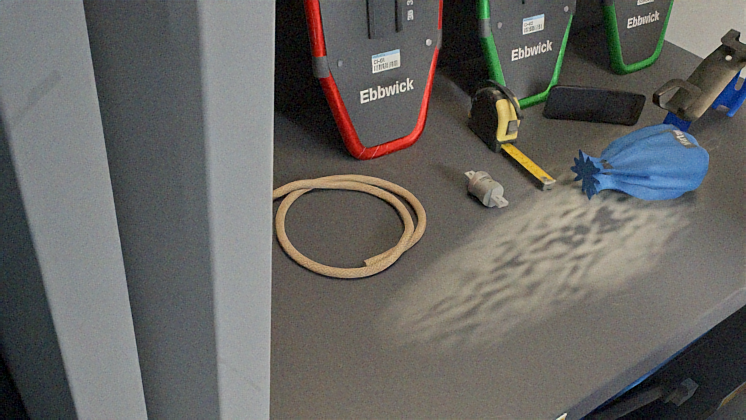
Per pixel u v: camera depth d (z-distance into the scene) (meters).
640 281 0.765
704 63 1.000
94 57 0.298
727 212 0.881
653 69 1.174
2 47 0.175
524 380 0.645
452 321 0.692
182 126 0.240
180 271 0.295
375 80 0.856
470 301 0.716
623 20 1.102
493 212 0.832
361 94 0.850
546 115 1.007
